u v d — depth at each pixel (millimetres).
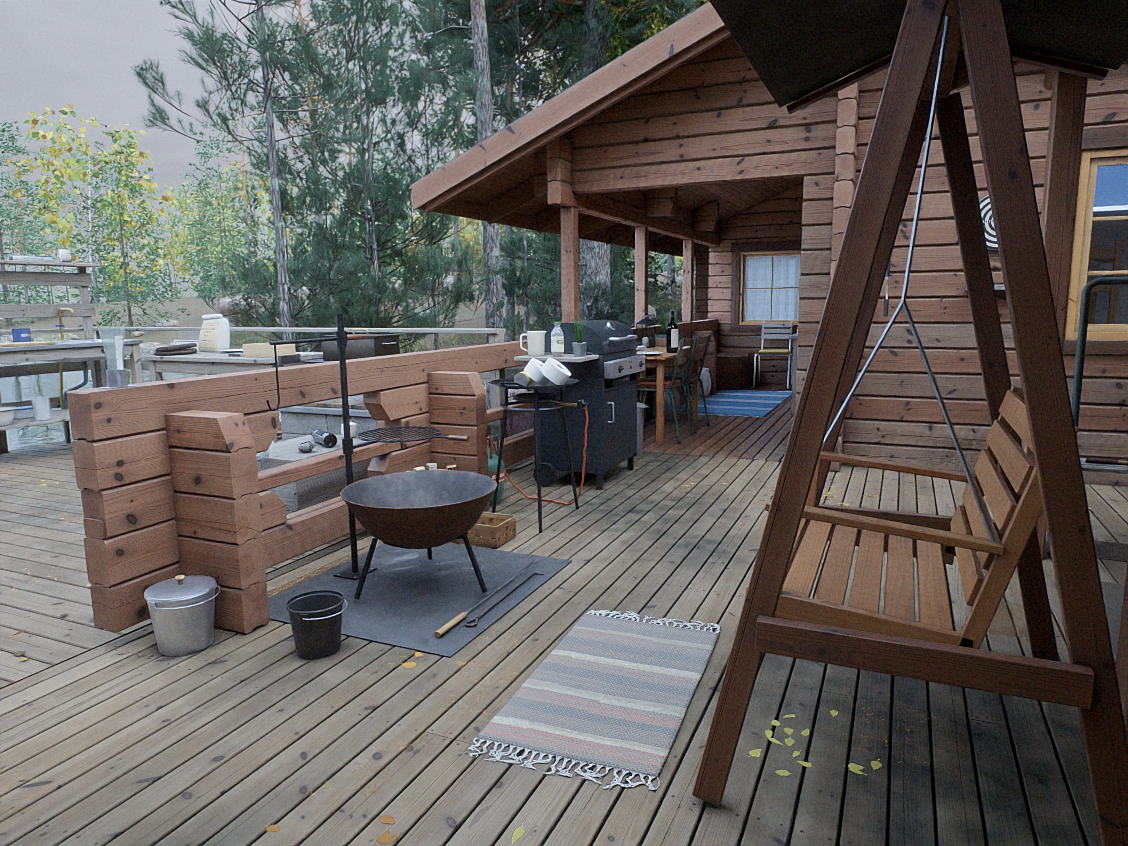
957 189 2114
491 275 10275
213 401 2828
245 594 2638
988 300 2124
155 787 1820
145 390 2571
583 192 5704
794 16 1741
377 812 1724
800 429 1510
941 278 4803
